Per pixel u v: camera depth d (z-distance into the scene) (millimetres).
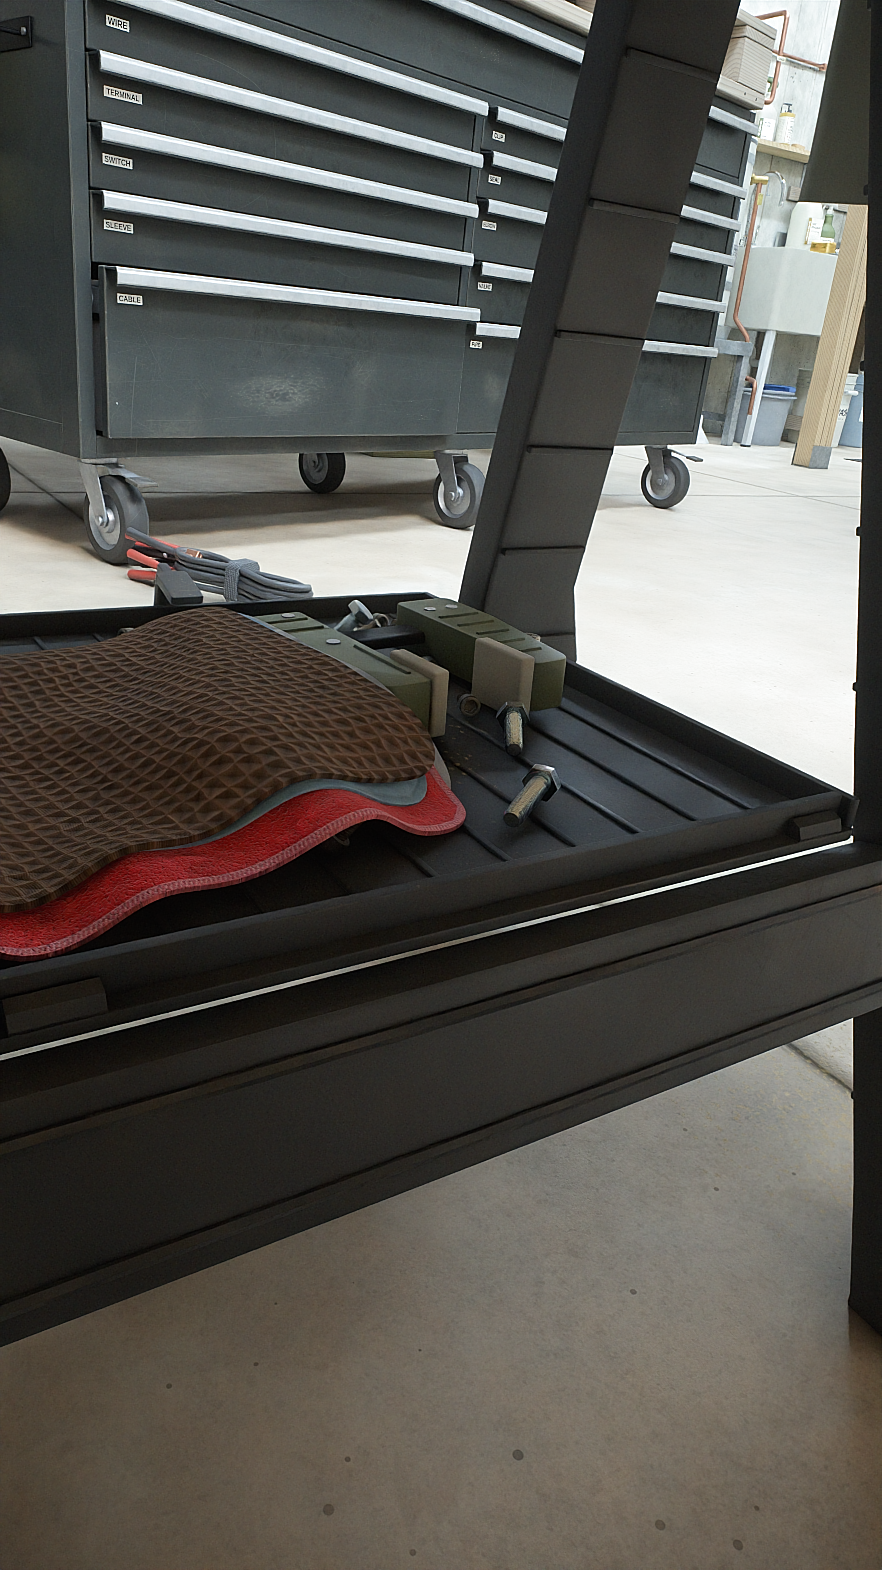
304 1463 409
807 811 411
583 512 637
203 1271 486
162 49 1475
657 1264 514
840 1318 494
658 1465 421
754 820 395
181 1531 381
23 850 324
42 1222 256
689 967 363
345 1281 488
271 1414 426
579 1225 532
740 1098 634
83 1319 457
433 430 2077
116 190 1496
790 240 5376
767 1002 388
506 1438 425
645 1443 429
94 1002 267
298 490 2591
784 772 443
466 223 1997
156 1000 276
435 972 313
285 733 367
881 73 376
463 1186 549
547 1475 413
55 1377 431
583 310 551
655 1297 496
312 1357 451
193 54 1510
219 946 289
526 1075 331
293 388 1798
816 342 5869
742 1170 578
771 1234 538
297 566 1828
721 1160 584
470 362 2131
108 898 300
